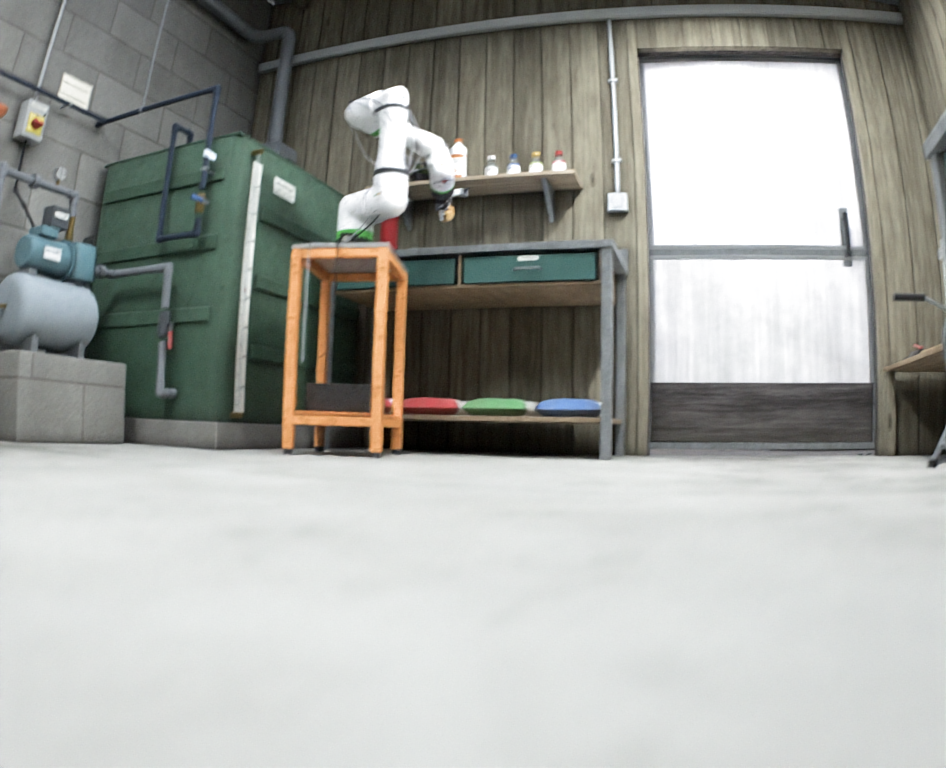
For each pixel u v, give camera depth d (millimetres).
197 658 274
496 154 3540
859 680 244
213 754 185
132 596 362
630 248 3307
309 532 668
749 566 515
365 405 2484
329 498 1002
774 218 3232
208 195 2624
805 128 3202
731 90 3328
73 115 2644
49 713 187
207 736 197
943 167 1387
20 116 2316
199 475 1274
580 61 3443
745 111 3301
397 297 2836
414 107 3701
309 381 3183
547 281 2892
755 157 3275
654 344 3370
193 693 233
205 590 399
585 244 2793
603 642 331
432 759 198
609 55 3400
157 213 2704
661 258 3387
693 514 878
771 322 3209
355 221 2611
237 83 3826
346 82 3847
